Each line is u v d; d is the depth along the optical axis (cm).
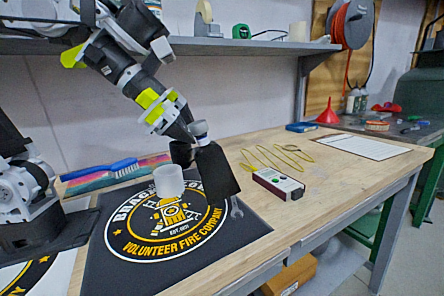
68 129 72.5
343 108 154.4
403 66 191.2
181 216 45.6
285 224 41.1
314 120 134.7
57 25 25.6
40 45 49.5
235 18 92.8
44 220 37.5
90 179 67.0
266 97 115.7
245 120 112.6
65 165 75.2
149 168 72.9
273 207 46.7
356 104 141.8
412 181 78.8
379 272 98.8
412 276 113.1
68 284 31.3
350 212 51.6
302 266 91.7
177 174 52.7
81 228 42.1
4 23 25.6
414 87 142.8
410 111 147.3
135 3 26.2
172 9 78.7
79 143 75.5
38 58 63.5
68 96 69.9
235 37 74.9
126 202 52.6
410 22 174.7
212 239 38.2
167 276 31.5
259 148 87.1
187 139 33.7
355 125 115.1
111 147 81.4
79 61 28.2
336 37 112.6
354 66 146.3
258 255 35.5
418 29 185.7
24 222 35.5
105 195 56.7
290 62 117.5
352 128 109.2
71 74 68.6
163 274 31.9
